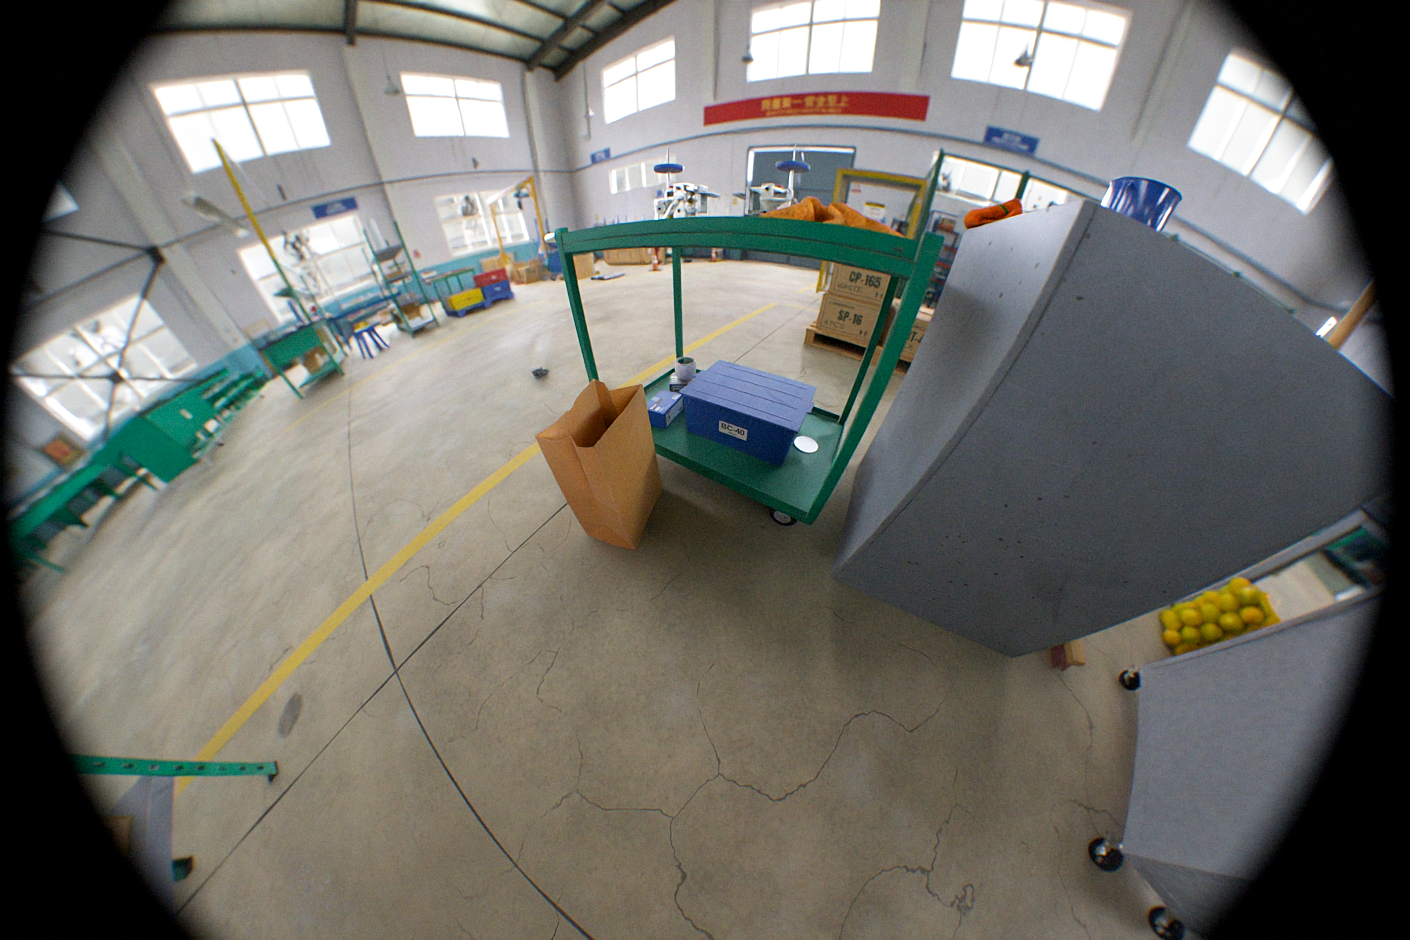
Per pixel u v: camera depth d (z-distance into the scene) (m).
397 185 4.122
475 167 5.684
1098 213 0.093
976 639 0.526
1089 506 0.228
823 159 5.155
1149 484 0.153
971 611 0.487
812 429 0.991
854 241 0.295
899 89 2.990
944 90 2.539
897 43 2.286
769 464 0.855
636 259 6.791
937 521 0.427
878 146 4.122
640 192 7.996
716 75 4.368
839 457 0.535
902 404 0.680
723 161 6.152
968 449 0.326
